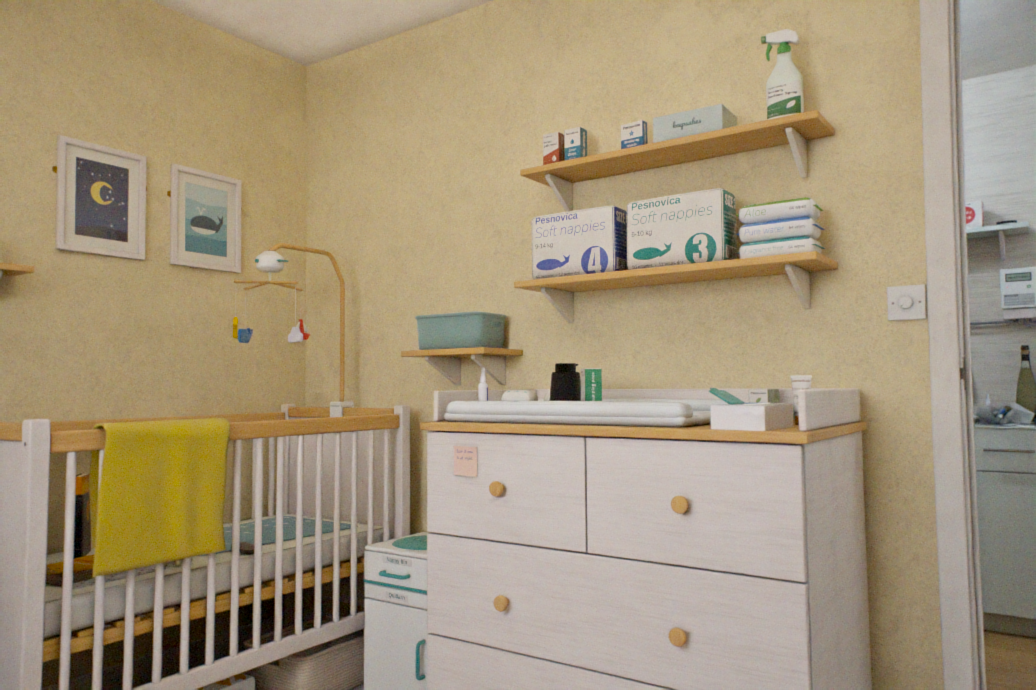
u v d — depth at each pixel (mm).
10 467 1858
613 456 1815
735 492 1649
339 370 3174
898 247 2015
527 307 2661
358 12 2880
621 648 1785
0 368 2360
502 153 2746
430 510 2124
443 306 2873
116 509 1915
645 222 2227
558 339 2585
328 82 3276
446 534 2140
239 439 2242
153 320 2753
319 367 3242
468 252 2816
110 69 2666
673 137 2198
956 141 1973
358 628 2584
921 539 1961
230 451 2984
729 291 2261
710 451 1683
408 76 3017
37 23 2486
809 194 2145
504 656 1967
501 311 2722
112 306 2638
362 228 3130
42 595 1797
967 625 1888
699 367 2304
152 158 2774
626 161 2333
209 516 2131
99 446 1918
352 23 2966
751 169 2239
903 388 1996
